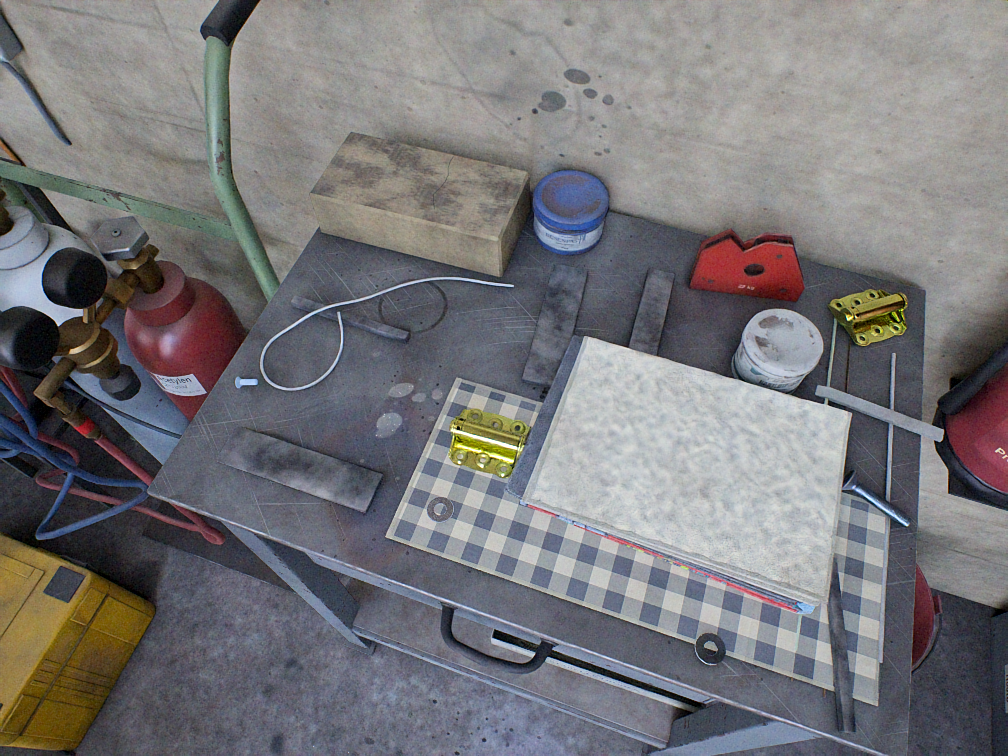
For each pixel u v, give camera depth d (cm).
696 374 68.1
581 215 75.8
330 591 104.5
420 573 60.8
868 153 68.1
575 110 75.6
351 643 137.7
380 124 87.1
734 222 81.1
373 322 73.8
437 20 72.1
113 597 125.9
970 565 129.9
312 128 91.8
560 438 64.8
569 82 73.0
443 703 132.5
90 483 144.4
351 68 81.2
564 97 74.7
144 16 85.1
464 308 75.9
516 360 72.4
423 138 86.6
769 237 70.4
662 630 57.9
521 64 73.1
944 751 127.5
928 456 106.0
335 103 86.7
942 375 90.4
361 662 136.4
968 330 82.5
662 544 59.5
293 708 132.1
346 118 88.2
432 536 62.3
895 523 62.9
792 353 65.7
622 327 74.5
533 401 69.5
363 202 75.6
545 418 66.7
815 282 77.7
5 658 111.7
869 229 75.5
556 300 75.8
